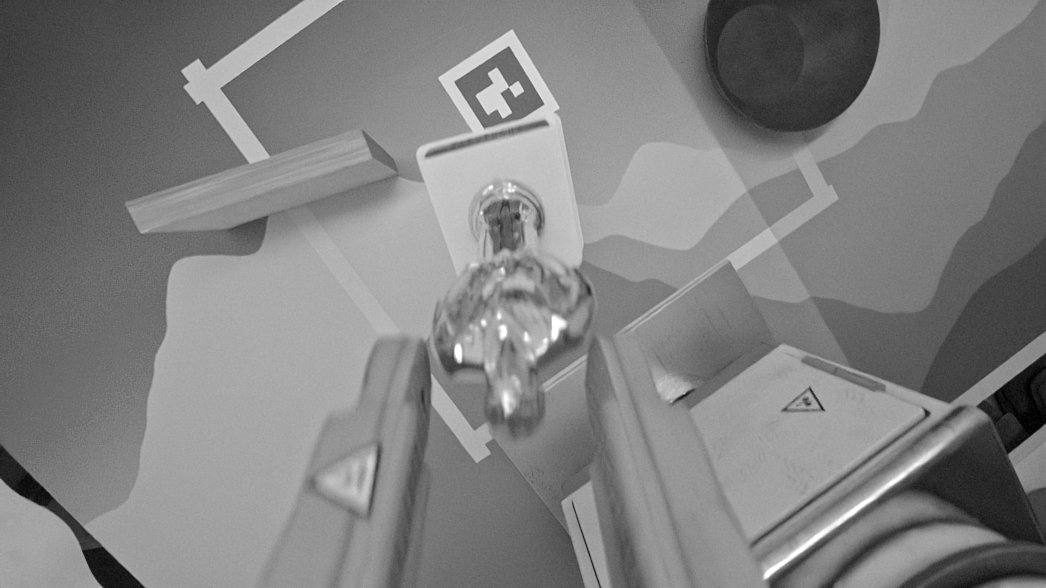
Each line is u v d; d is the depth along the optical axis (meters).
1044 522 0.622
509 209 0.190
